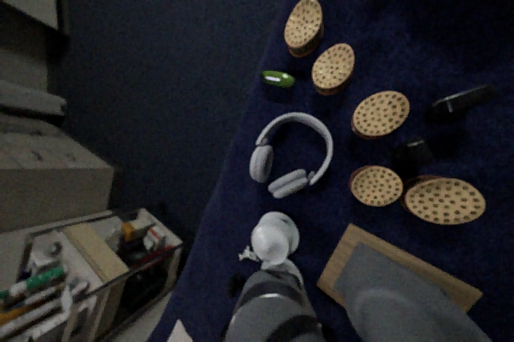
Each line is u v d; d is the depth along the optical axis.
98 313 0.930
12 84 2.195
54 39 2.438
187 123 1.484
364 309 0.268
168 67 1.550
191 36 1.401
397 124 0.290
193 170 1.480
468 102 0.249
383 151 0.329
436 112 0.271
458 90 0.288
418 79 0.304
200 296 0.581
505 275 0.280
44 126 2.311
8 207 1.468
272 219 0.413
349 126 0.350
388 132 0.296
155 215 1.760
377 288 0.273
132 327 1.168
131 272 0.981
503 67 0.272
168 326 0.656
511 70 0.270
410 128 0.311
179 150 1.550
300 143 0.399
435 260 0.308
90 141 2.286
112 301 0.995
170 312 0.654
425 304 0.252
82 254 1.007
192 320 0.601
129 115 1.875
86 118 2.288
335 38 0.359
